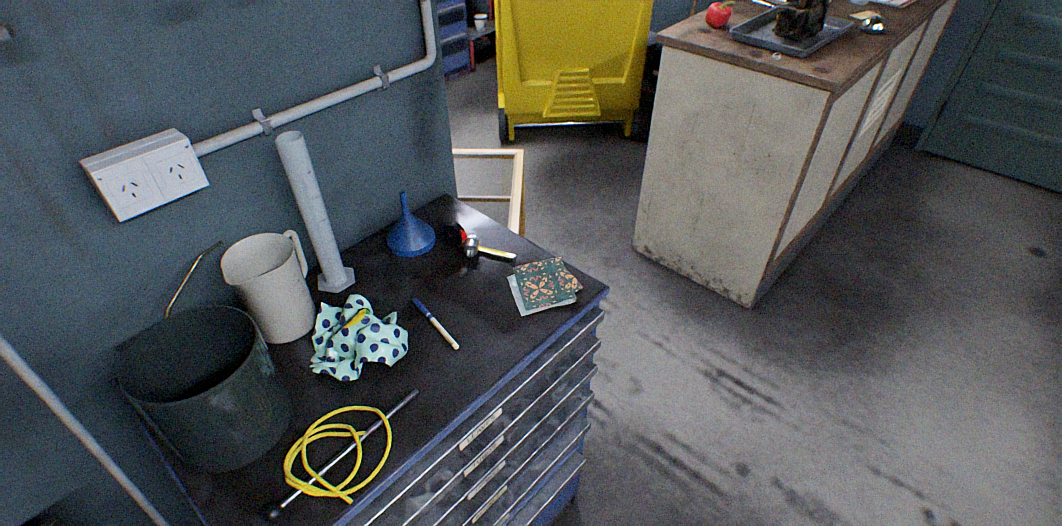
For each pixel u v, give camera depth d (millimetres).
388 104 1063
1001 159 2921
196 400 666
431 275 1065
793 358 2051
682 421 1856
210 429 704
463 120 3473
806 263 2444
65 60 679
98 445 748
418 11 1020
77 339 834
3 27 555
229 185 902
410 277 1061
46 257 757
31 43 649
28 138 686
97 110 725
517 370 909
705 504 1645
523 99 3027
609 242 2563
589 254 2501
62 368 837
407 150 1150
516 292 1025
